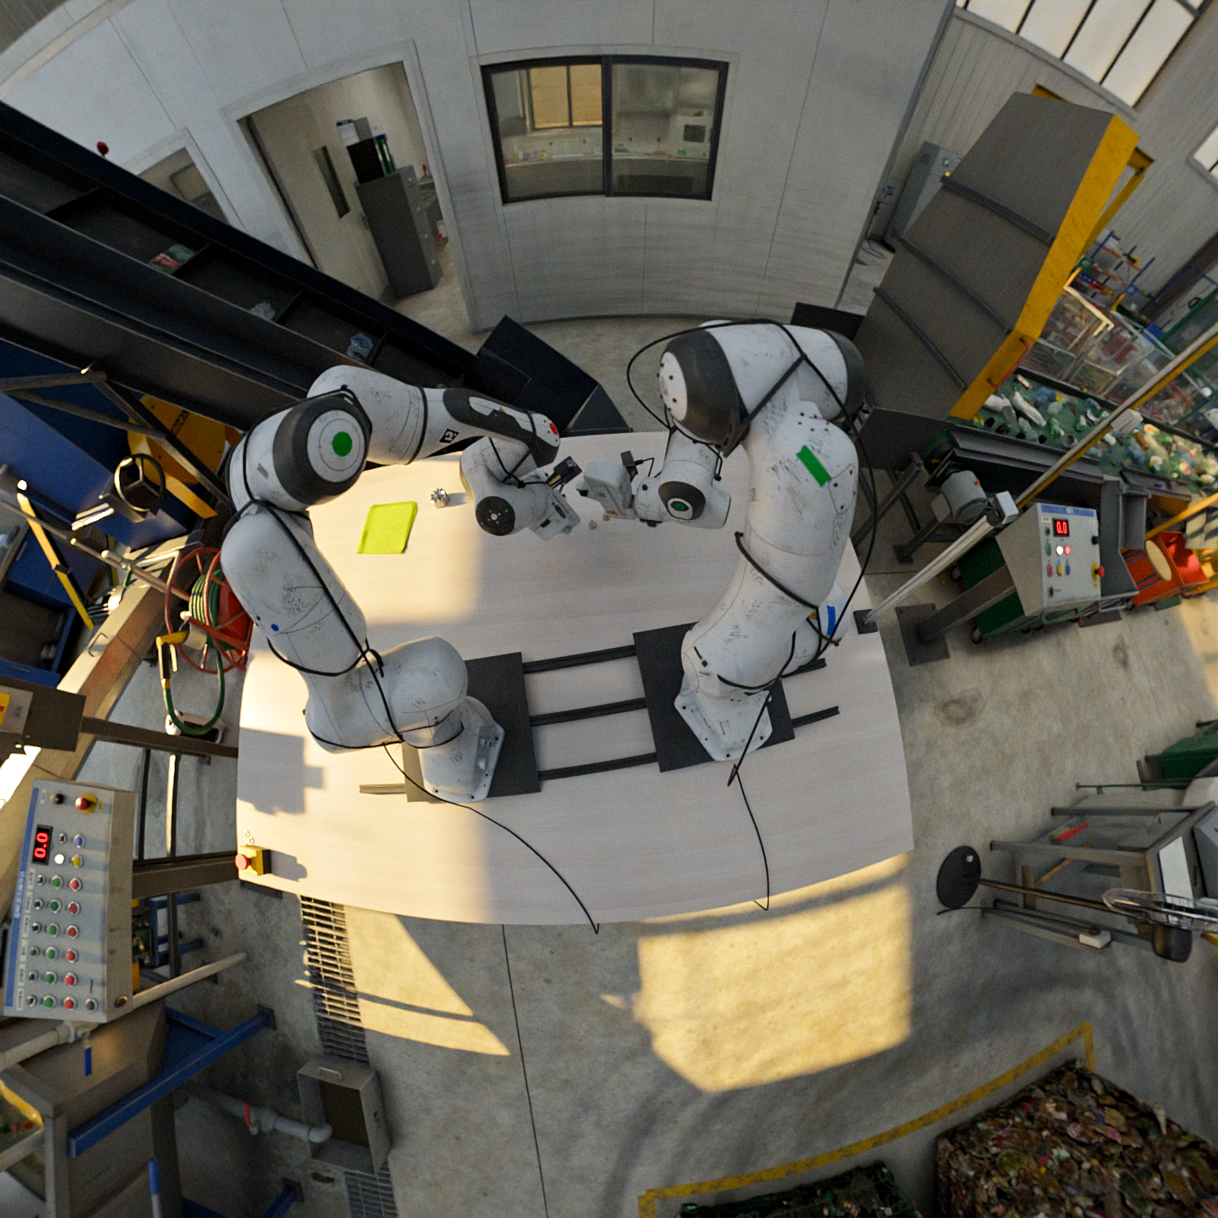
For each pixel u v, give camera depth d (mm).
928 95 2189
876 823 744
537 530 806
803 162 1494
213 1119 761
